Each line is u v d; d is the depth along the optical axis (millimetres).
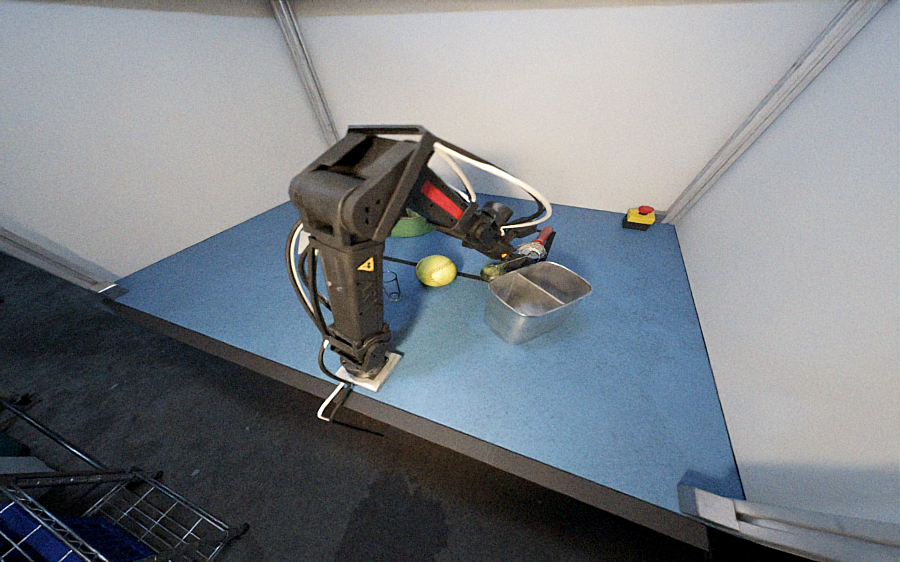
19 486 652
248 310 591
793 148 508
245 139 801
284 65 820
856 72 442
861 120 401
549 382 464
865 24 462
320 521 875
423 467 987
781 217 470
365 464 994
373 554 819
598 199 915
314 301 337
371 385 446
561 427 410
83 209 577
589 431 406
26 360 1323
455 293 630
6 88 454
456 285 651
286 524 870
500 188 1006
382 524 870
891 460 243
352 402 442
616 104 690
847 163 395
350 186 211
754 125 612
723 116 642
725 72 583
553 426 411
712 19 532
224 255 745
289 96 867
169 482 954
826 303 347
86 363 1310
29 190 510
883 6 444
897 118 354
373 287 312
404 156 217
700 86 613
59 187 539
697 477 363
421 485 946
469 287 646
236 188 829
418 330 549
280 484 949
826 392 309
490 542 838
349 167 271
